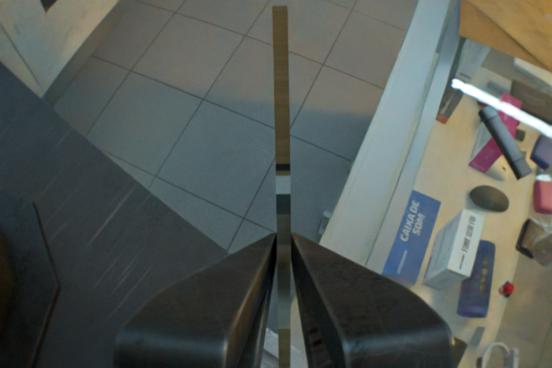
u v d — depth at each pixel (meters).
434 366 0.067
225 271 0.104
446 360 0.067
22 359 0.309
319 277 0.100
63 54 1.553
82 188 0.382
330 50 1.754
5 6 1.155
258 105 1.643
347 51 1.755
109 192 0.381
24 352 0.312
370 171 0.455
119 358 0.068
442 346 0.068
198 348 0.069
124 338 0.069
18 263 0.343
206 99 1.650
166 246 0.363
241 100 1.650
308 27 1.801
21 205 0.364
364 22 1.823
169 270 0.355
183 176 1.526
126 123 1.606
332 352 0.078
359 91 1.678
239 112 1.630
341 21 1.821
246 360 0.107
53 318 0.334
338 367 0.073
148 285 0.350
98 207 0.375
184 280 0.096
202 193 1.503
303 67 1.716
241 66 1.713
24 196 0.377
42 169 0.389
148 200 0.379
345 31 1.798
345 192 0.444
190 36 1.773
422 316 0.075
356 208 0.439
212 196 1.499
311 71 1.709
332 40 1.776
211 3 1.851
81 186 0.383
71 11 1.483
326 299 0.087
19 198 0.367
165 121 1.611
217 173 1.533
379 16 1.841
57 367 0.318
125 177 0.387
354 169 0.454
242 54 1.737
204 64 1.715
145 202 0.378
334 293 0.090
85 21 1.591
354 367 0.067
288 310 0.136
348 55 1.746
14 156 0.394
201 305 0.083
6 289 0.318
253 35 1.778
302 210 1.486
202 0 1.859
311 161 1.557
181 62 1.719
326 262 0.110
